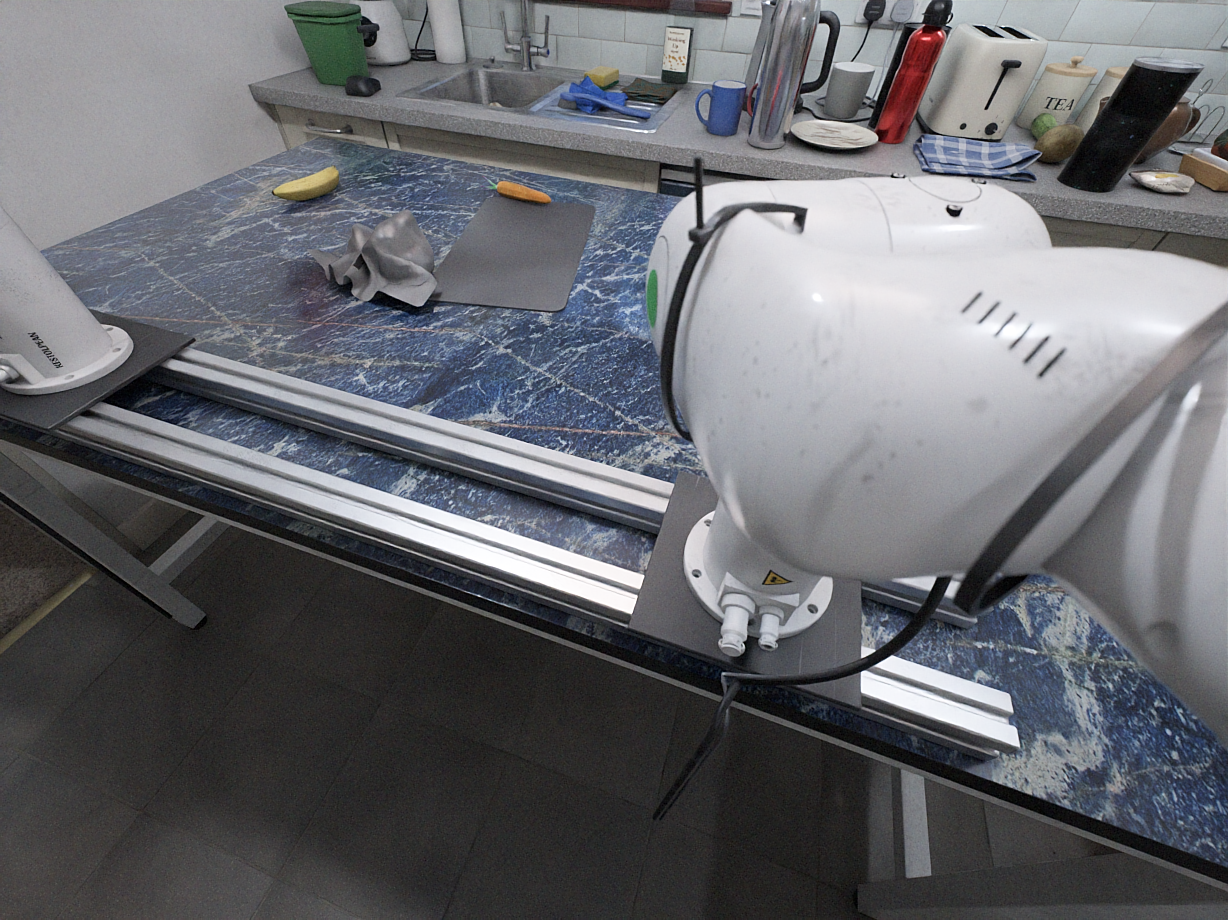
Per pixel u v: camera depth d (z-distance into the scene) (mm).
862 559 125
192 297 795
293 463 520
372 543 499
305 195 1037
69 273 830
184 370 614
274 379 608
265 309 779
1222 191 1058
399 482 559
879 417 109
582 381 685
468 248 925
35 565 1418
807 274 127
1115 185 1041
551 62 1681
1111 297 116
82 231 1163
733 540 368
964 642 454
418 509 486
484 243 940
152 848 1014
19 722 1158
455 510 535
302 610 1351
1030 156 1080
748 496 143
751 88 1274
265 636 1300
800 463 121
